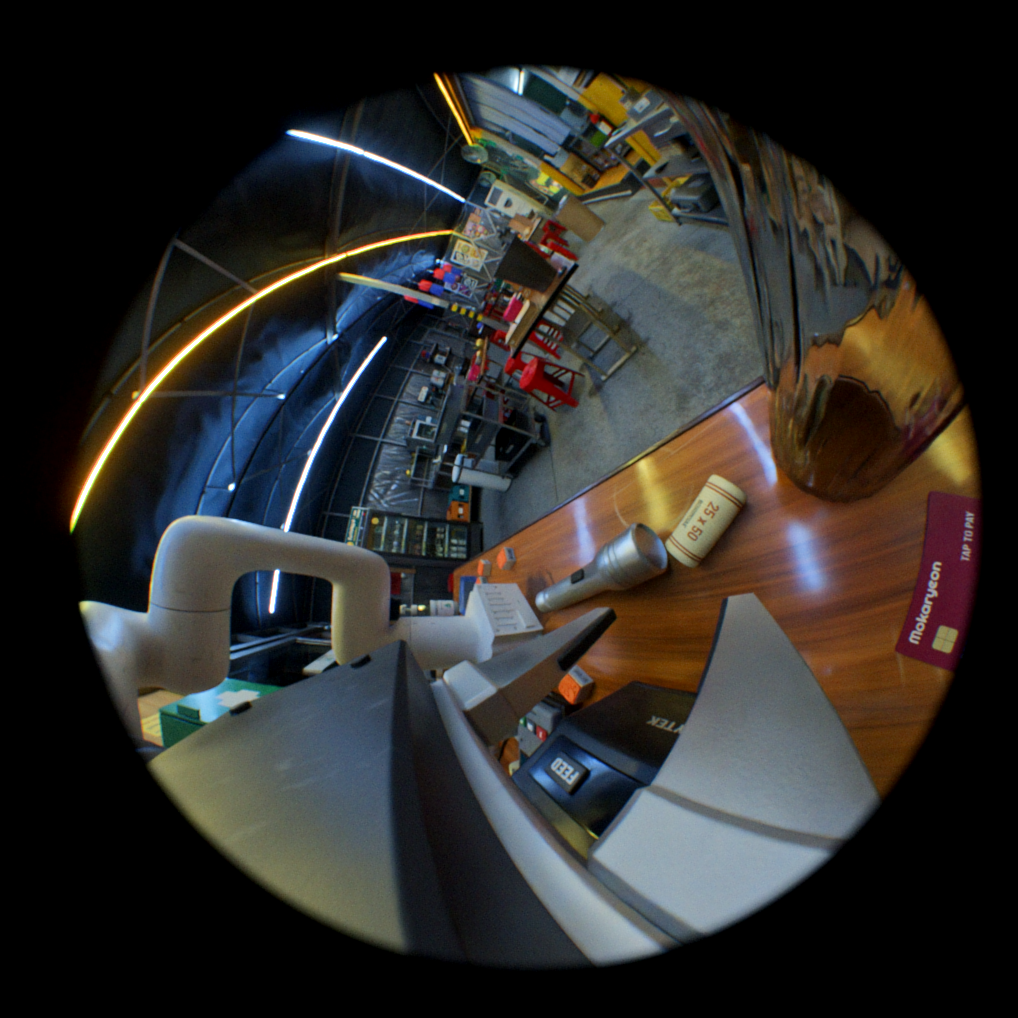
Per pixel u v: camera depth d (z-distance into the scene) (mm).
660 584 156
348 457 3031
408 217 1620
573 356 1817
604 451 1386
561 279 716
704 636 116
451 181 1542
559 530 285
